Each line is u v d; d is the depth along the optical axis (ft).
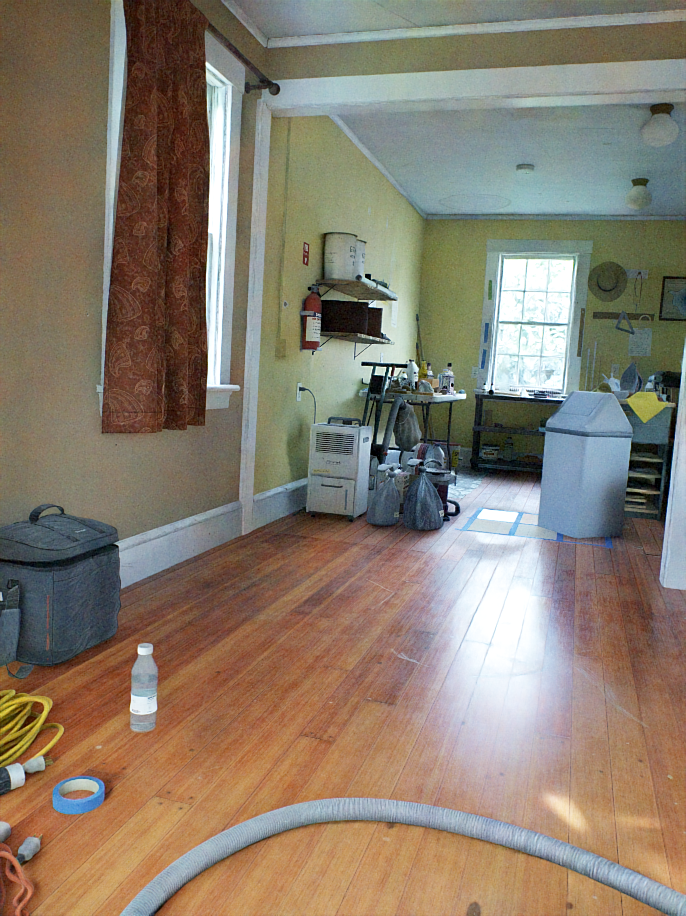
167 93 9.102
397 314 22.764
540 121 15.576
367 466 15.221
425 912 4.143
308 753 5.796
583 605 10.135
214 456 11.983
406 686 7.157
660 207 22.275
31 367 7.802
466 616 9.374
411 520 14.352
